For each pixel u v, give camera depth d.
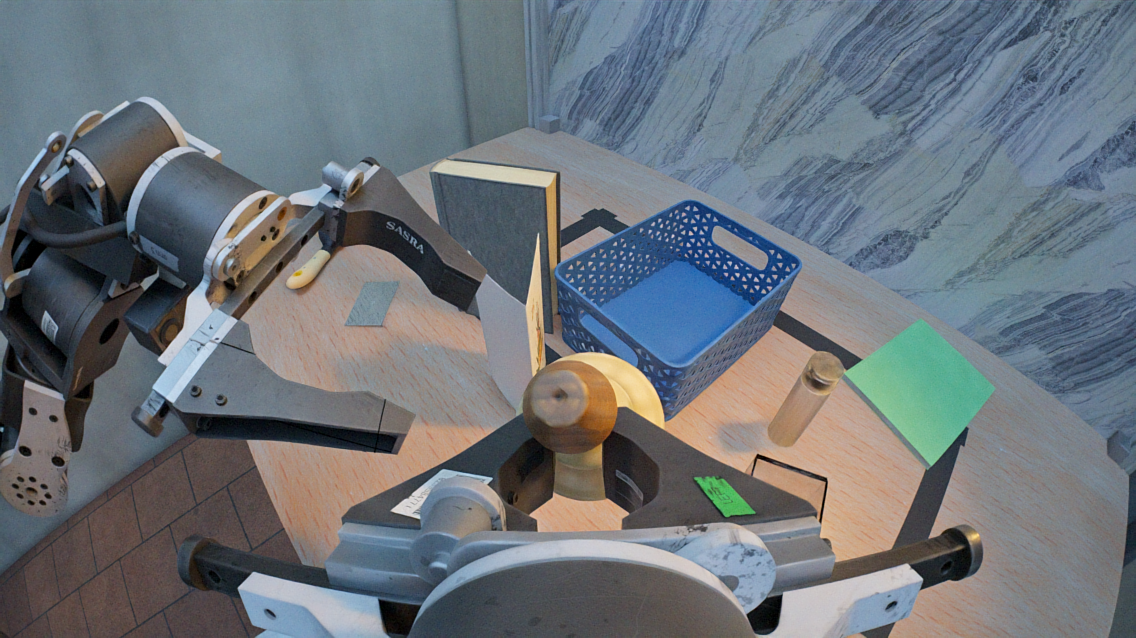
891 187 0.602
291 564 0.076
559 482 0.227
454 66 1.342
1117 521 0.305
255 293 0.167
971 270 0.551
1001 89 0.403
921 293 0.636
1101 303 0.382
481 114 1.414
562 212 0.830
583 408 0.094
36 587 0.637
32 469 0.139
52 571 0.716
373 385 0.544
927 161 0.538
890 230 0.635
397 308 0.646
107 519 0.930
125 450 1.037
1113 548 0.279
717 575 0.058
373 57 1.138
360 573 0.071
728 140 0.789
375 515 0.086
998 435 0.458
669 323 0.616
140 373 1.012
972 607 0.307
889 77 0.522
